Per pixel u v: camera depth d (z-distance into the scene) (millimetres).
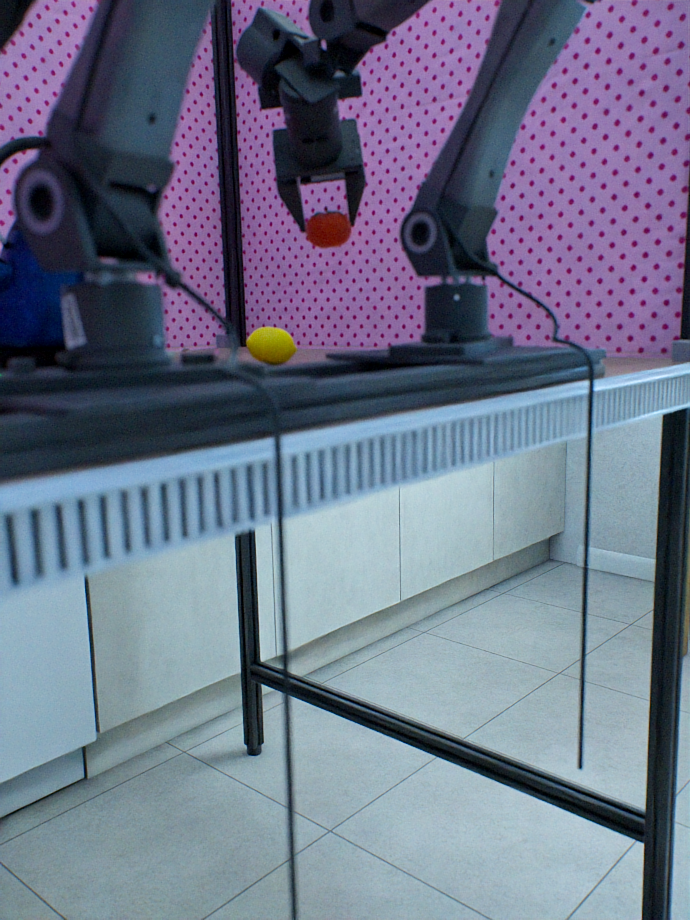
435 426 648
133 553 453
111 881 1501
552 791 1374
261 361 1211
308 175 998
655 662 1222
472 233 833
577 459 3138
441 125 1373
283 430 585
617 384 881
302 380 572
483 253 864
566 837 1593
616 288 1221
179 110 544
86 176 514
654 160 1159
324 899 1442
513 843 1578
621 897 1435
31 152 1411
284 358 1209
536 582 3010
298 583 2155
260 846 1585
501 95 766
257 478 514
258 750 1900
